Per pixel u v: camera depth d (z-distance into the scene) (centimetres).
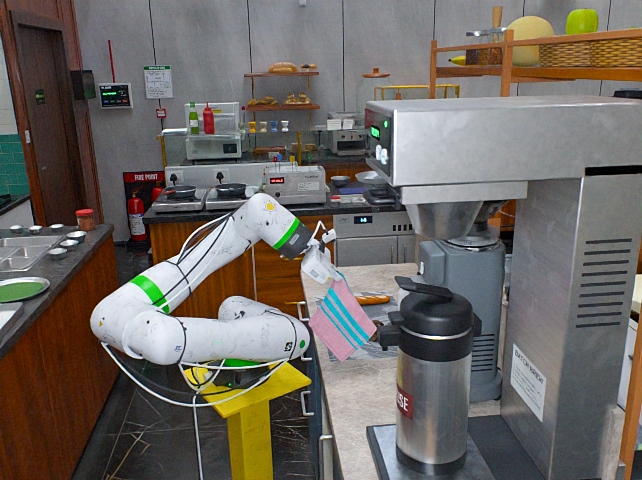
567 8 585.4
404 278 111.7
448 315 106.8
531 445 120.2
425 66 586.9
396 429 121.6
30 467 204.2
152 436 283.3
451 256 136.6
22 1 419.0
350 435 136.3
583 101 96.8
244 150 591.8
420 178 92.7
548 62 142.0
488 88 600.4
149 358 122.7
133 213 577.8
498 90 602.2
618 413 108.8
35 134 424.2
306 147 578.9
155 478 254.3
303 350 156.2
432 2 569.7
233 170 402.5
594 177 95.9
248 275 360.3
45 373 222.3
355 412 145.2
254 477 180.2
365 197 104.5
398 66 584.1
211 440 279.2
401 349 113.0
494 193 95.7
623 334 105.5
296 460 263.6
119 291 137.0
